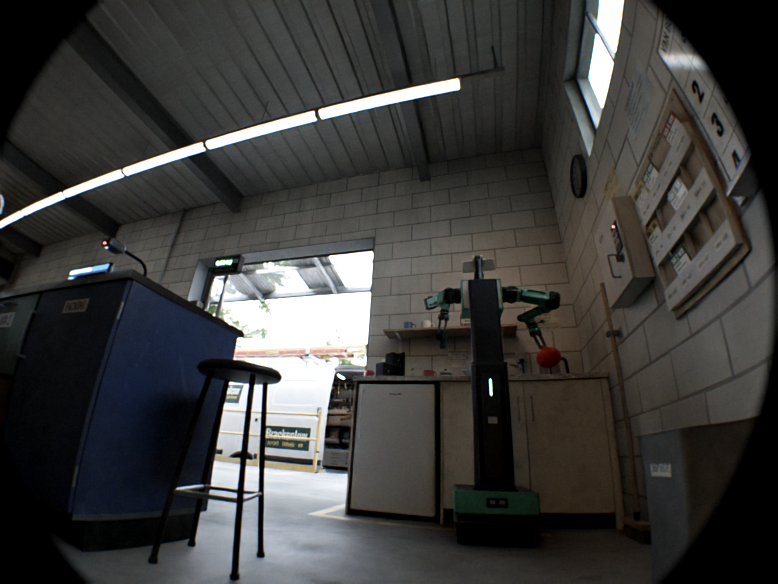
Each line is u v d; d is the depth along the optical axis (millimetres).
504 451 1691
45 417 1013
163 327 1267
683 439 772
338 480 4764
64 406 1002
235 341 1660
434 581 1046
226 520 1683
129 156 3995
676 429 793
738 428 720
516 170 3564
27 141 3649
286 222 4230
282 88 3169
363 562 1219
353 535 1639
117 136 3699
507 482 1631
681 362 1229
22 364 1169
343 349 6869
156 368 1222
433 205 3692
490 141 3596
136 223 5253
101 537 925
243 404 7035
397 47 2535
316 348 7089
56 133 3594
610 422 1965
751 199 760
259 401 6972
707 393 1049
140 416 1137
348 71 2990
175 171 4238
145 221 5190
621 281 1574
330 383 6645
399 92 2709
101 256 5223
